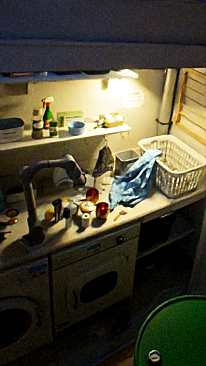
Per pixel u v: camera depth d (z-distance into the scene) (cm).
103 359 179.9
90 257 181.3
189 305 146.4
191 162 251.0
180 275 258.7
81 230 178.0
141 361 116.0
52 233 170.7
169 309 142.3
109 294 199.0
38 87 195.5
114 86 235.0
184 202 231.2
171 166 260.1
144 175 221.8
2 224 167.7
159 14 127.0
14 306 148.4
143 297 231.2
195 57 146.3
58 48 101.4
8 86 182.4
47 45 97.3
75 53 106.0
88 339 190.4
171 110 275.8
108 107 237.3
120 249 197.4
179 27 136.4
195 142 253.5
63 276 171.2
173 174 216.1
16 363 163.5
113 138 250.0
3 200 176.1
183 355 121.8
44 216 176.7
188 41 142.7
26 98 192.3
